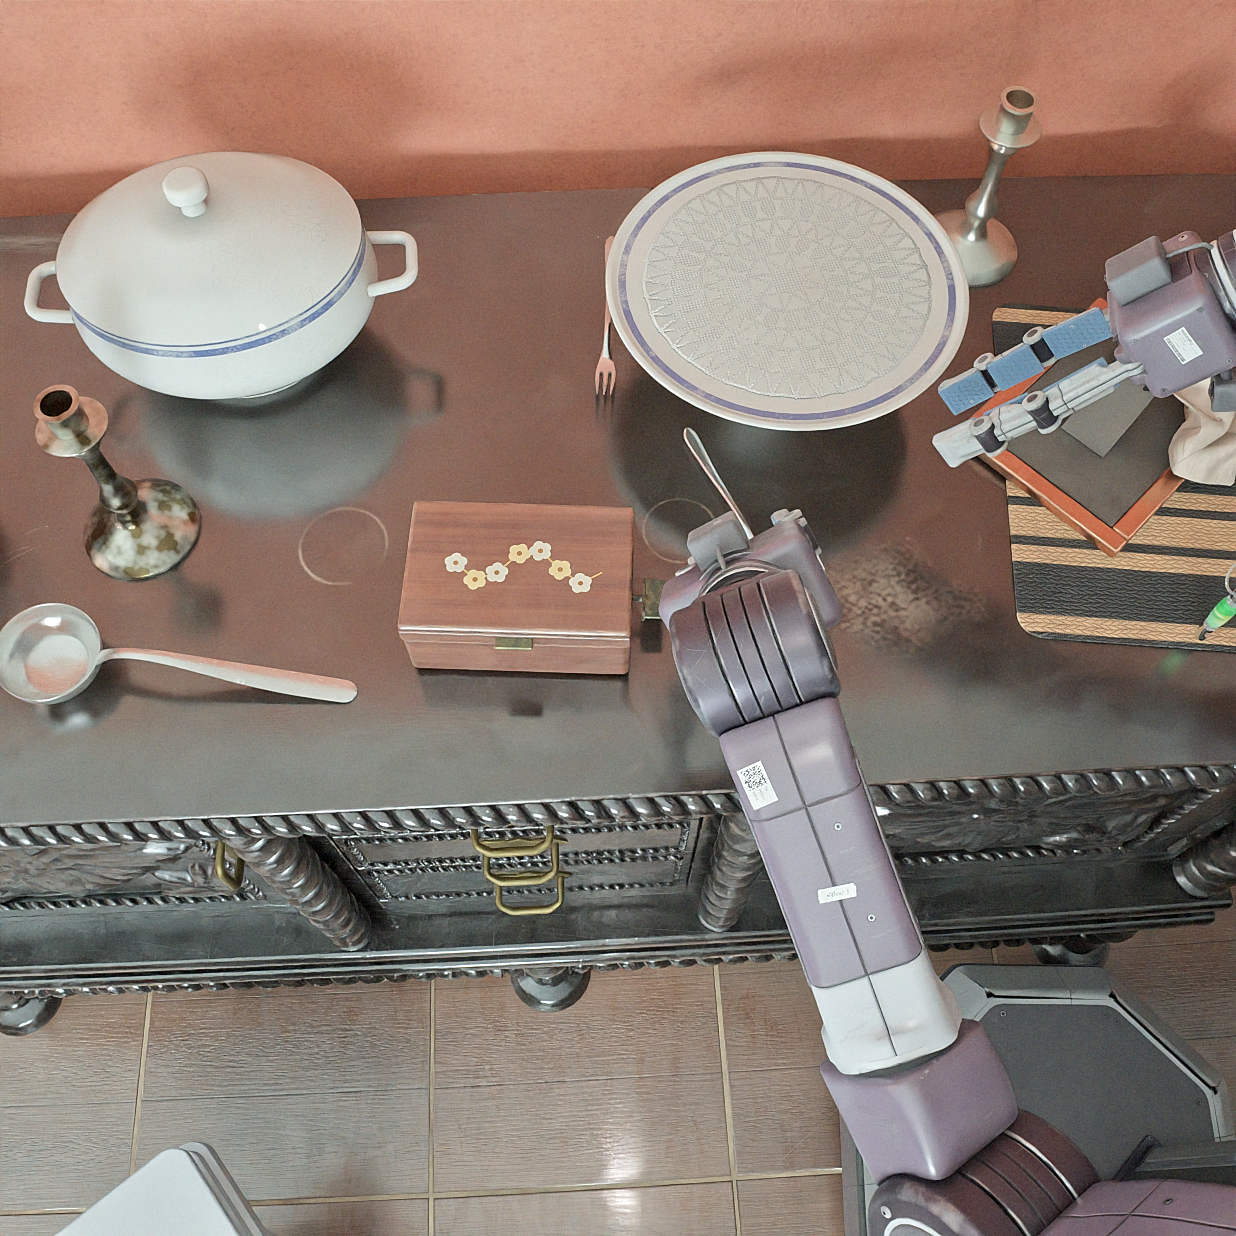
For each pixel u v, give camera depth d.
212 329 0.904
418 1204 1.613
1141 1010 1.520
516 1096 1.678
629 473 1.011
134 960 1.403
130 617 0.947
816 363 0.925
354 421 1.034
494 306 1.092
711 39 1.099
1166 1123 1.425
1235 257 0.714
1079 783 0.895
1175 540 0.981
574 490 1.003
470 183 1.241
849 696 0.920
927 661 0.933
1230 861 1.331
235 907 1.394
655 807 0.888
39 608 0.913
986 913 1.435
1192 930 1.786
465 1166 1.635
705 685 0.567
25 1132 1.648
